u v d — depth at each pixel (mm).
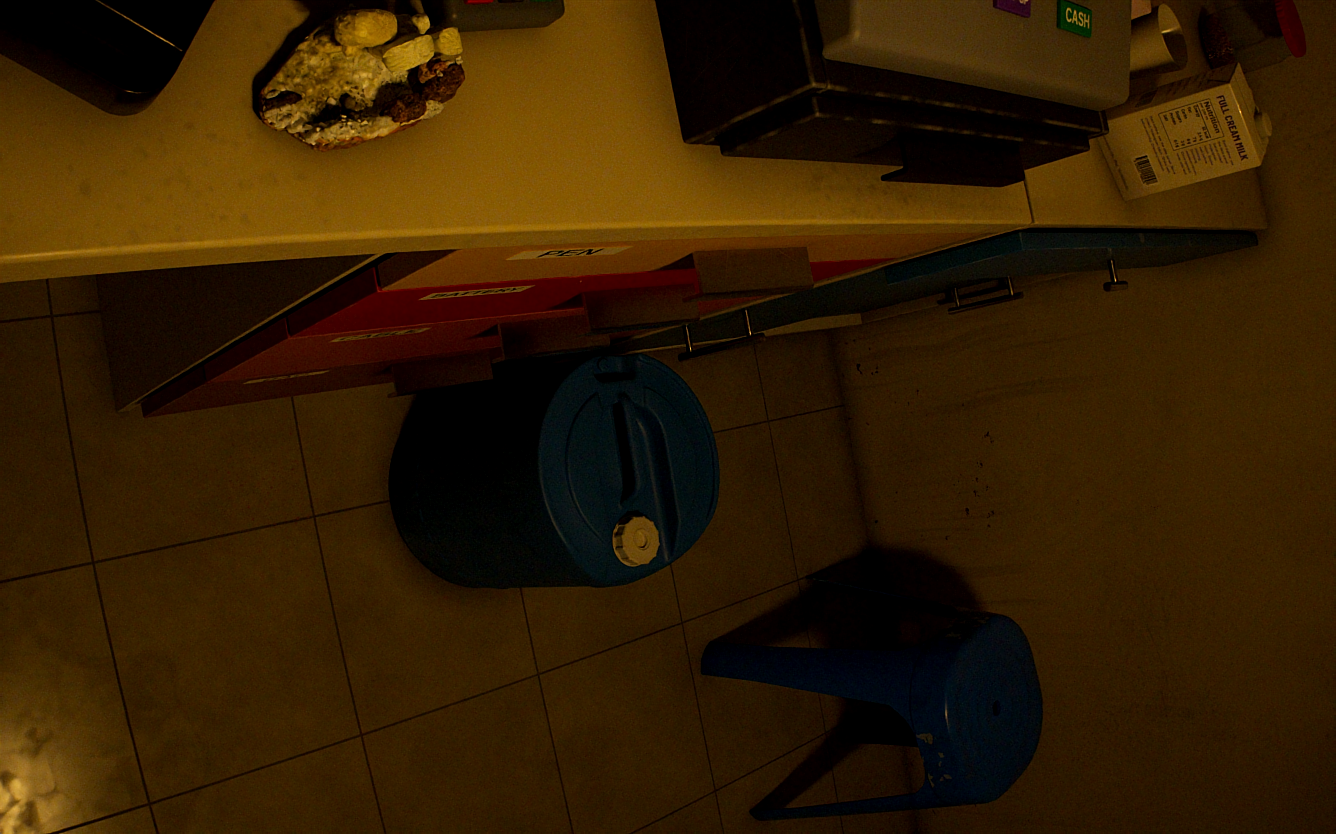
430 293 738
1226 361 1583
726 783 1824
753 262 830
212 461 1302
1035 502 1873
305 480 1386
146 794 1188
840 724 2040
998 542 1941
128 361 1152
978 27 654
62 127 414
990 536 1951
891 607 2143
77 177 418
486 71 571
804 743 1966
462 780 1486
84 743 1147
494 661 1548
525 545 1258
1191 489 1655
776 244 832
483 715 1524
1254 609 1599
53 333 1180
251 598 1315
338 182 504
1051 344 1806
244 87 474
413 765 1438
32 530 1139
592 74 622
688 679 1795
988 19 661
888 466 2100
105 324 1213
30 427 1151
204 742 1247
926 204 844
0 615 1102
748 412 1968
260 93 472
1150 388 1684
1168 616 1712
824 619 2042
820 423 2100
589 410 1246
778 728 1925
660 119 656
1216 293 1579
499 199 568
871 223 794
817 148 690
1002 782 1611
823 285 1209
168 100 448
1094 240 1096
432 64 498
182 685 1239
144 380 1111
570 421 1232
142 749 1193
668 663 1770
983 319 1897
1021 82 718
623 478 1309
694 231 686
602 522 1240
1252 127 999
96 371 1212
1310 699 1544
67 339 1191
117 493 1215
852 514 2134
